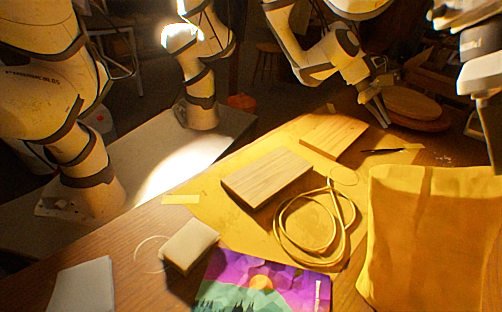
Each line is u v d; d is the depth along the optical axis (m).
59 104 0.482
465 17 0.237
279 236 0.503
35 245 0.616
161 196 0.548
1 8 0.395
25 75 0.463
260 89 3.077
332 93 3.220
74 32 0.449
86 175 0.613
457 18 0.234
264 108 2.721
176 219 0.507
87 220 0.668
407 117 0.888
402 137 0.856
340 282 0.444
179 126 1.074
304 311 0.399
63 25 0.428
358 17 0.337
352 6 0.304
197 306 0.387
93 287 0.372
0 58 1.484
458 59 1.811
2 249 0.617
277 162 0.651
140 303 0.380
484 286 0.472
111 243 0.450
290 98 2.978
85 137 0.563
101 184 0.654
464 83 0.219
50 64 0.498
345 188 0.631
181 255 0.431
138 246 0.452
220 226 0.506
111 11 3.187
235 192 0.556
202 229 0.474
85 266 0.394
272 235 0.503
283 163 0.651
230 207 0.545
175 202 0.539
